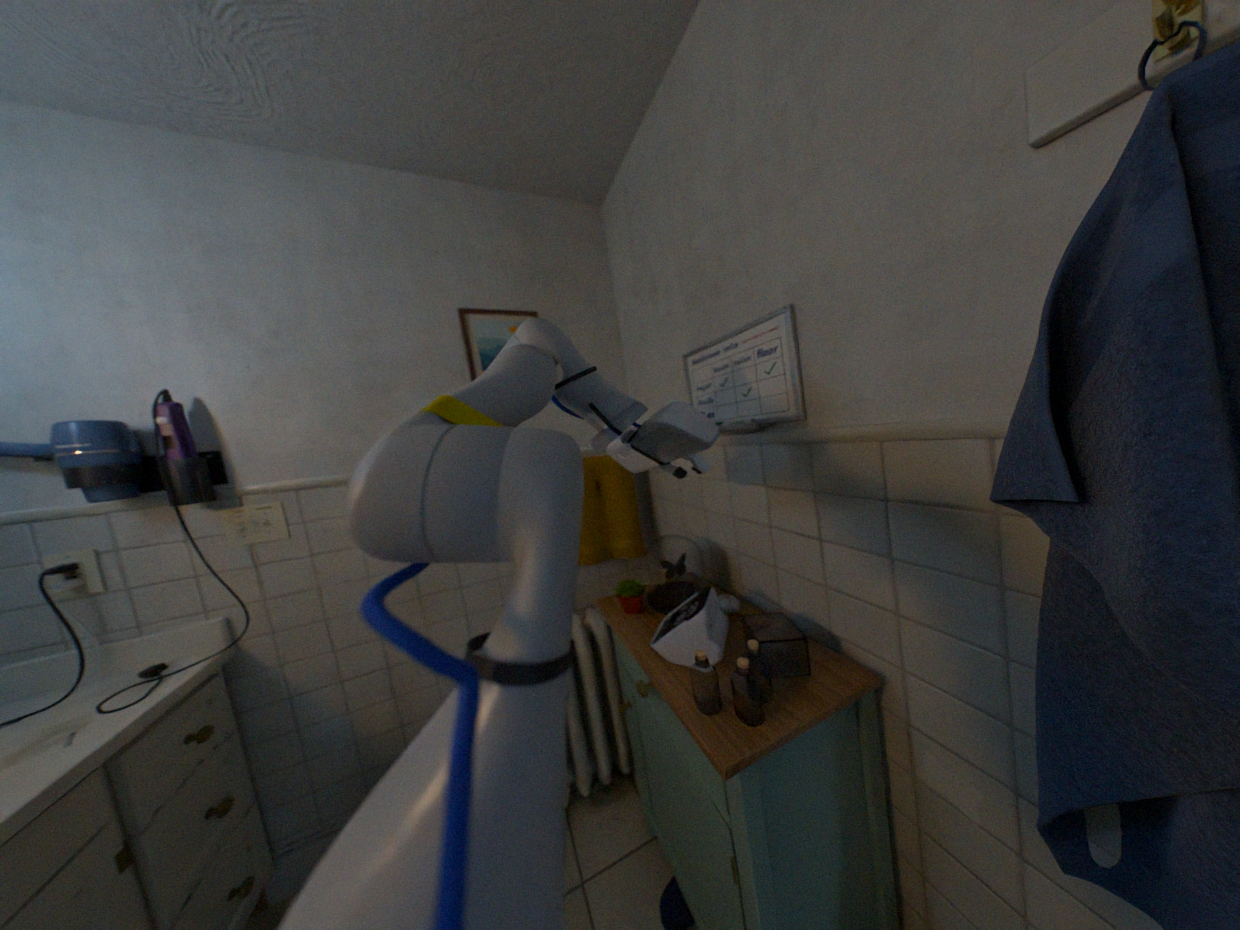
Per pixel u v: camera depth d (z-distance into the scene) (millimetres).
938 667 443
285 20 572
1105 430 255
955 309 367
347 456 857
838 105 435
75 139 679
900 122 382
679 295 811
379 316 880
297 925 93
